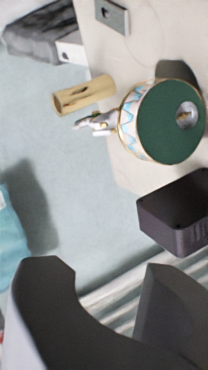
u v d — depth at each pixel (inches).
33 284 8.50
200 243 19.19
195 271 62.55
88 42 25.40
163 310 9.14
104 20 23.02
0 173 49.94
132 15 21.58
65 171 53.31
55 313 7.70
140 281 58.77
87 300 54.67
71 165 53.47
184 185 20.59
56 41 35.72
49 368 6.65
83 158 53.94
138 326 10.37
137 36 21.87
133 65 22.97
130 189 27.92
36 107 49.96
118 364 6.91
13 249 48.48
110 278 59.80
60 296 8.16
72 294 8.26
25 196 51.86
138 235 60.15
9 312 8.05
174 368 7.01
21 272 9.00
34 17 42.08
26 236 53.08
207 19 18.08
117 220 58.13
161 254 58.58
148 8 20.53
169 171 23.96
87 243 56.97
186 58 19.83
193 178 20.90
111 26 22.74
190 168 22.48
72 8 38.50
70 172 53.63
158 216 19.23
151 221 19.60
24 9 43.81
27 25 41.12
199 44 18.92
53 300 8.02
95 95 24.50
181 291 8.93
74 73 50.96
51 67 49.64
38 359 6.83
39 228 53.58
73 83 51.18
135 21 21.57
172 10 19.40
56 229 54.59
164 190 20.51
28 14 42.90
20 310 7.68
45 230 53.98
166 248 19.47
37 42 37.54
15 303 7.88
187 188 20.40
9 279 48.90
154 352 7.24
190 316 8.14
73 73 50.91
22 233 48.18
